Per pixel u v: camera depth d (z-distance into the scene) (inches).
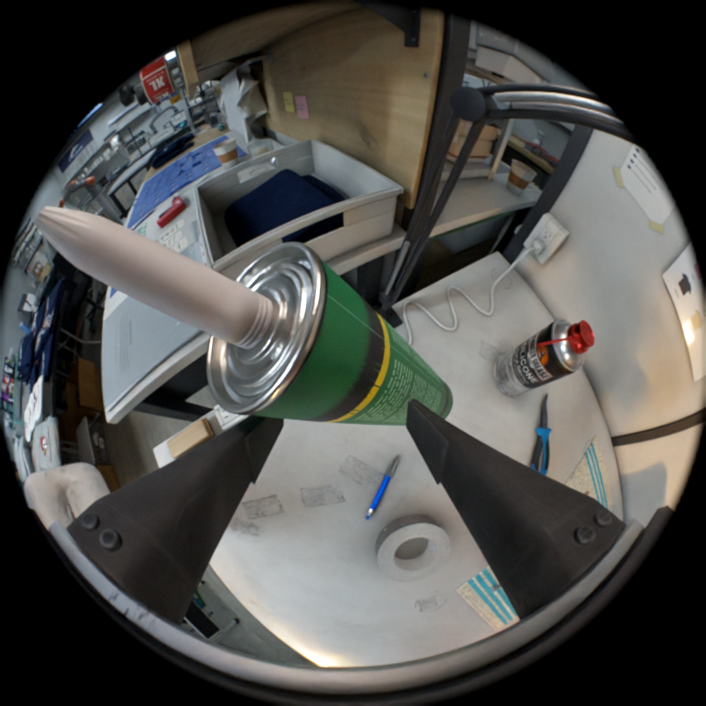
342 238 13.76
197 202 12.46
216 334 2.00
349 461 15.96
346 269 15.75
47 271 30.73
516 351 14.95
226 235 16.31
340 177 16.19
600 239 9.94
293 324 2.12
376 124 9.88
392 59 4.38
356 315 2.42
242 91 12.89
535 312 19.94
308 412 2.46
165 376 13.05
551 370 11.25
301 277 2.31
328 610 11.13
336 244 13.97
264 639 23.43
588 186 7.87
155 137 57.78
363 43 3.75
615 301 11.13
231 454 1.98
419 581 12.16
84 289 42.37
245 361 2.37
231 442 2.11
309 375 2.00
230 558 12.72
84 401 36.11
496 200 18.46
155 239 17.29
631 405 11.30
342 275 38.27
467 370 18.04
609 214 7.49
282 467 15.79
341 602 11.53
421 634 9.28
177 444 14.84
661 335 6.05
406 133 8.89
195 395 47.49
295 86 11.13
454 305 20.06
